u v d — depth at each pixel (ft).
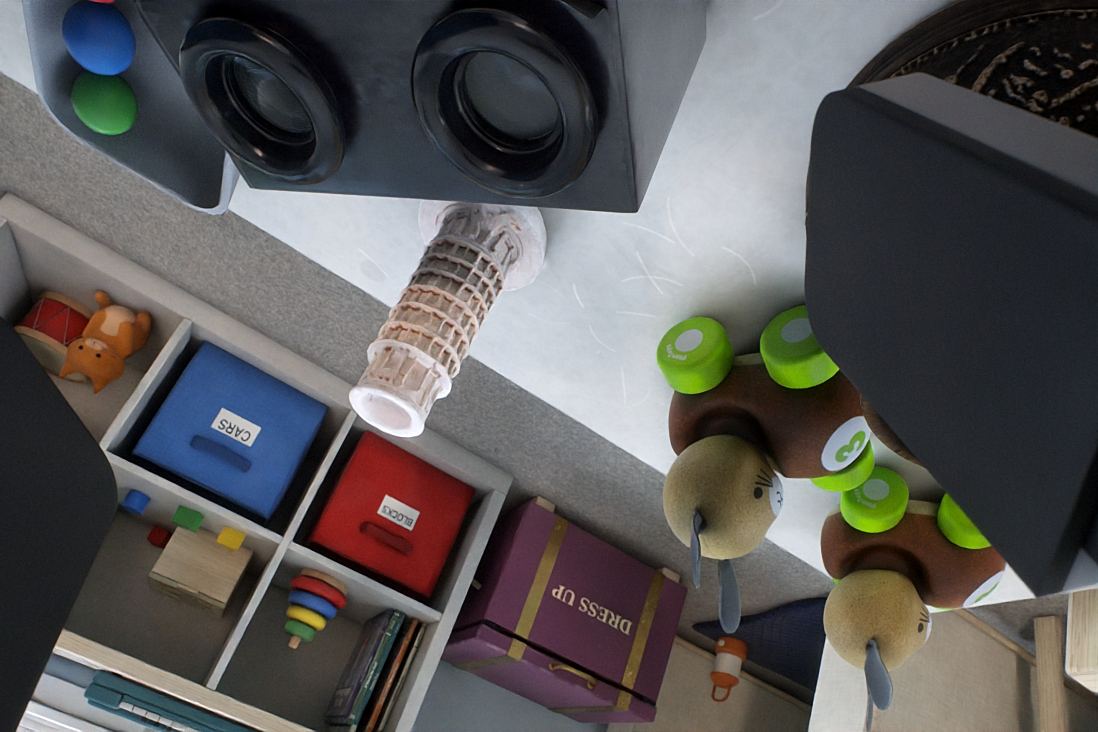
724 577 1.008
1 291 4.543
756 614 6.110
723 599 0.994
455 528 5.206
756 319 0.974
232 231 3.882
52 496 0.205
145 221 4.053
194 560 4.698
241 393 4.714
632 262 0.958
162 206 3.884
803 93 0.695
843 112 0.179
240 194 1.087
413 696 4.661
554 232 0.956
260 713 4.220
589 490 5.162
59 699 4.819
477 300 0.887
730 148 0.771
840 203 0.192
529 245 0.938
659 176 0.830
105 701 4.105
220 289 4.423
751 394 0.966
